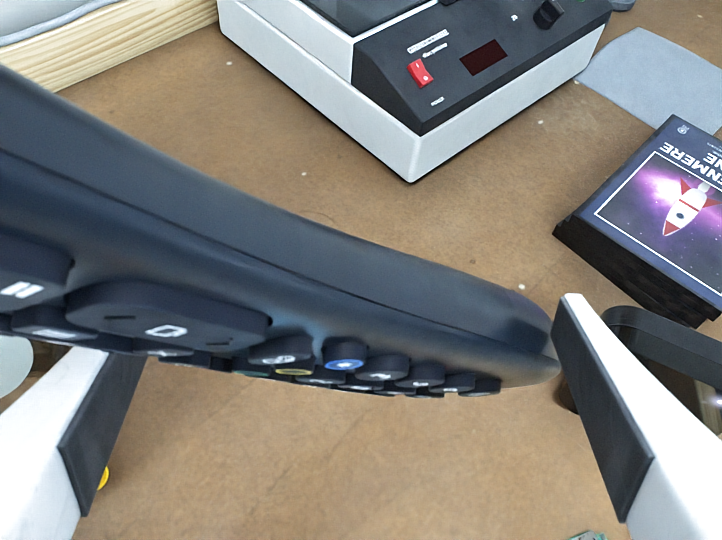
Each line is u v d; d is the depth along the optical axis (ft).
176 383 1.442
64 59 1.946
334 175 1.875
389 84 1.657
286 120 2.004
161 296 0.216
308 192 1.826
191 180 0.210
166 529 1.255
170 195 0.197
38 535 0.273
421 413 1.445
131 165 0.186
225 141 1.925
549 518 1.327
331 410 1.433
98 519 1.256
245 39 2.103
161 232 0.193
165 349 0.274
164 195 0.195
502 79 1.813
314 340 0.295
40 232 0.171
